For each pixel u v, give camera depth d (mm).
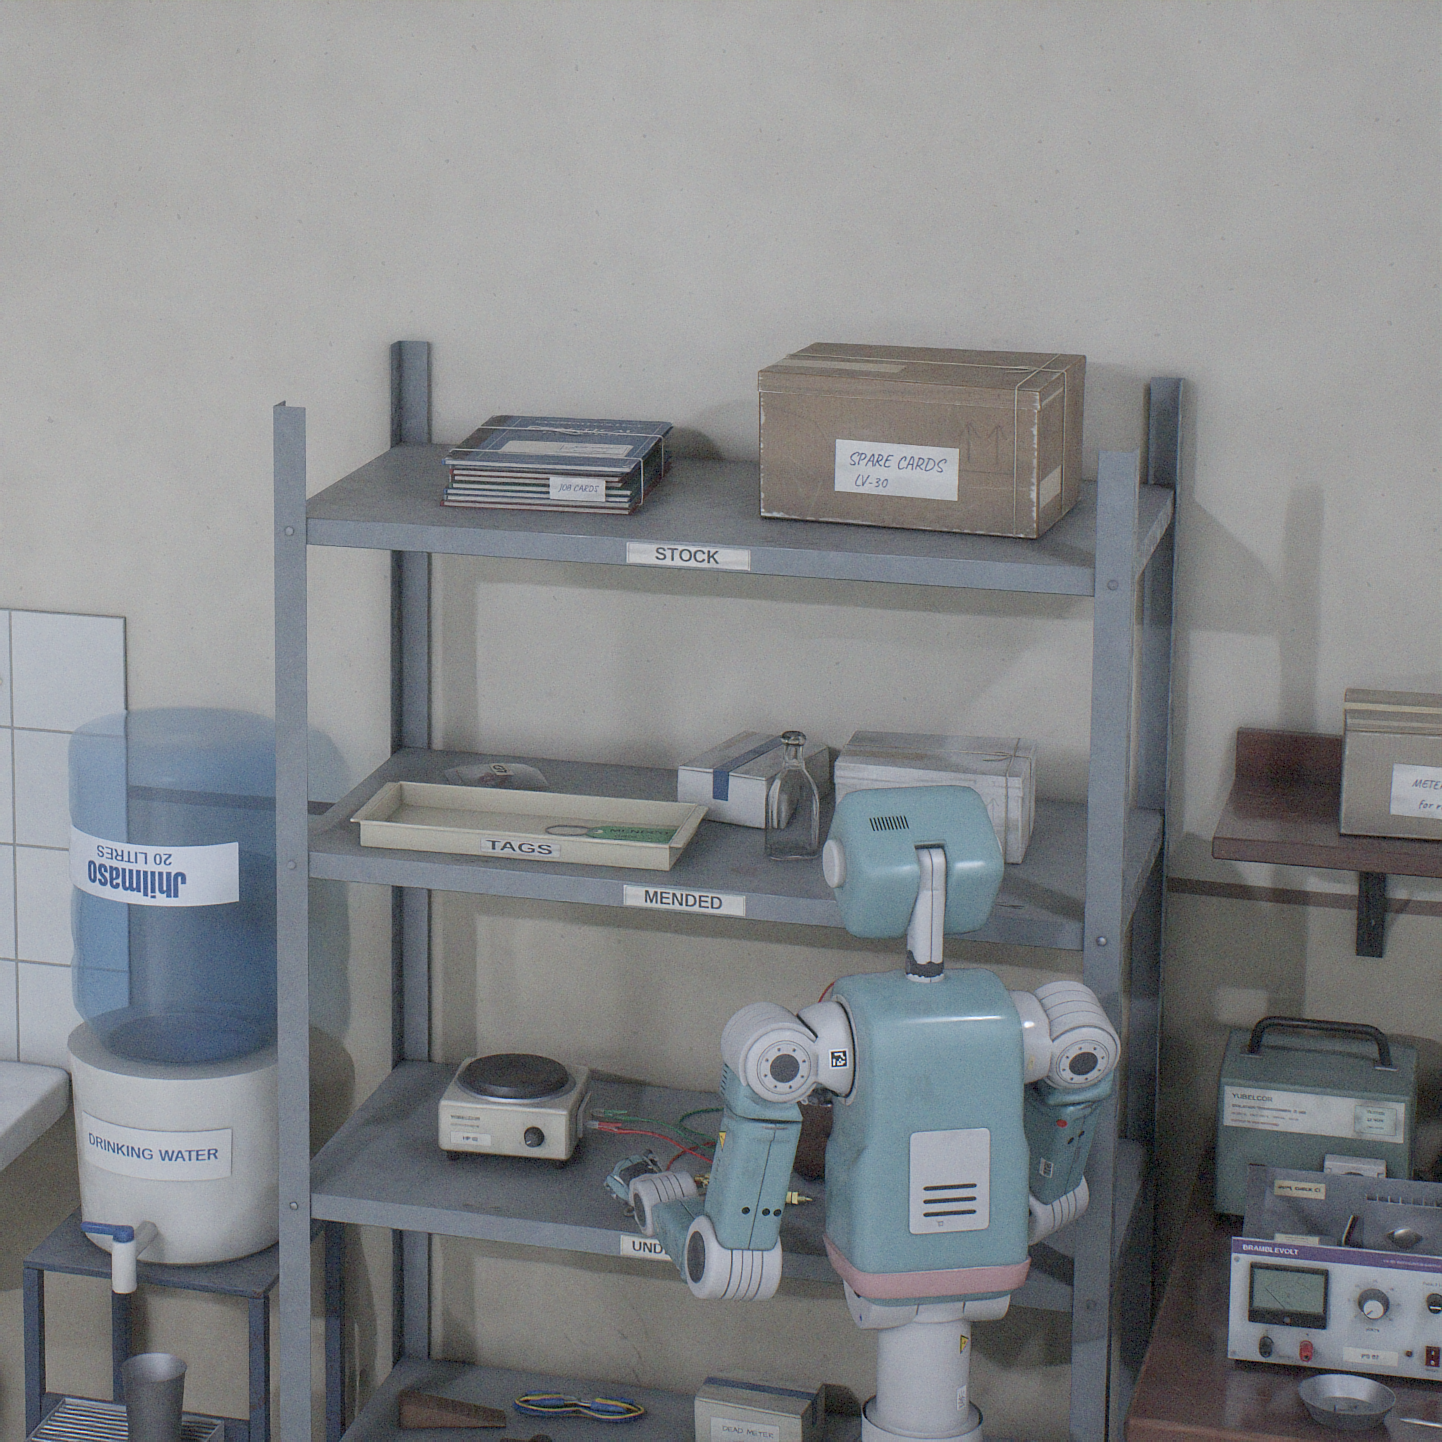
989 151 4305
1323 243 4204
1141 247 4268
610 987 4613
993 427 4008
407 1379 4695
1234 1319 3816
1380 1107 4098
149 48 4606
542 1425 4567
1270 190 4213
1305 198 4203
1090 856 3929
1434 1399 3742
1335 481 4242
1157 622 4318
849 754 4213
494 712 4603
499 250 4507
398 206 4538
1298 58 4181
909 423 4042
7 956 4860
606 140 4444
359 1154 4392
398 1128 4471
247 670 4697
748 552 3996
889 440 4054
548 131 4464
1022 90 4282
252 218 4599
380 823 4216
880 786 4172
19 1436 4976
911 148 4332
